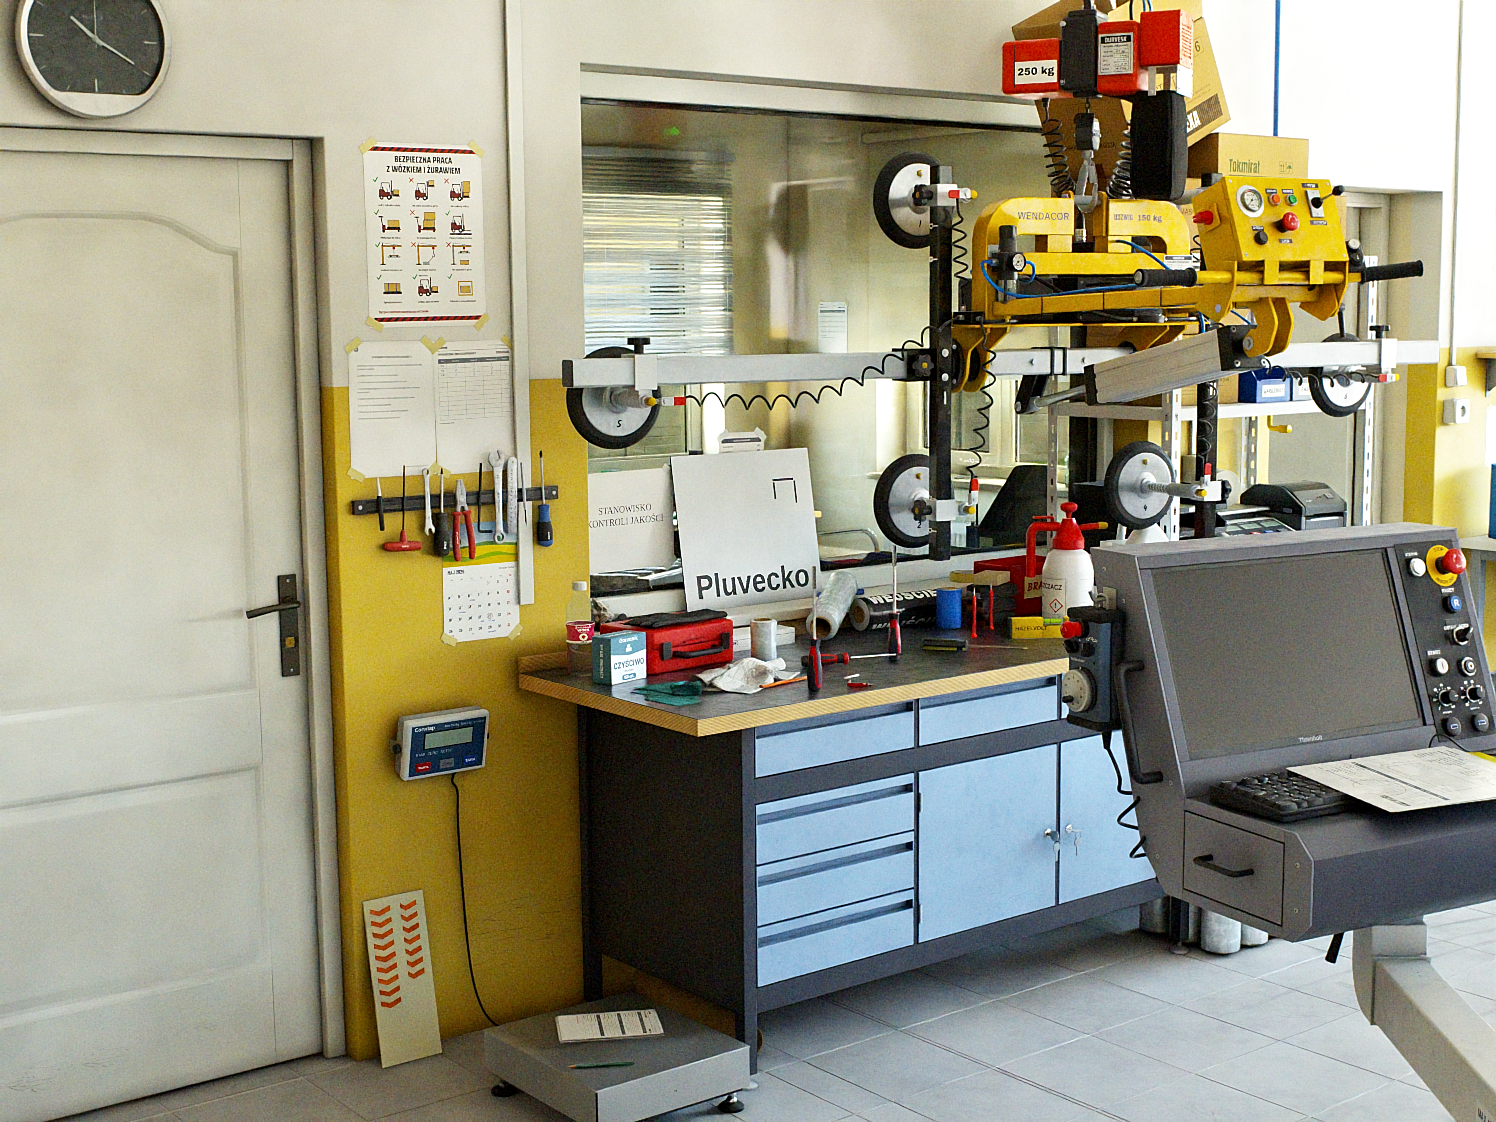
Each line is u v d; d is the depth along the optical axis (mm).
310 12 4177
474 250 4473
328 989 4491
